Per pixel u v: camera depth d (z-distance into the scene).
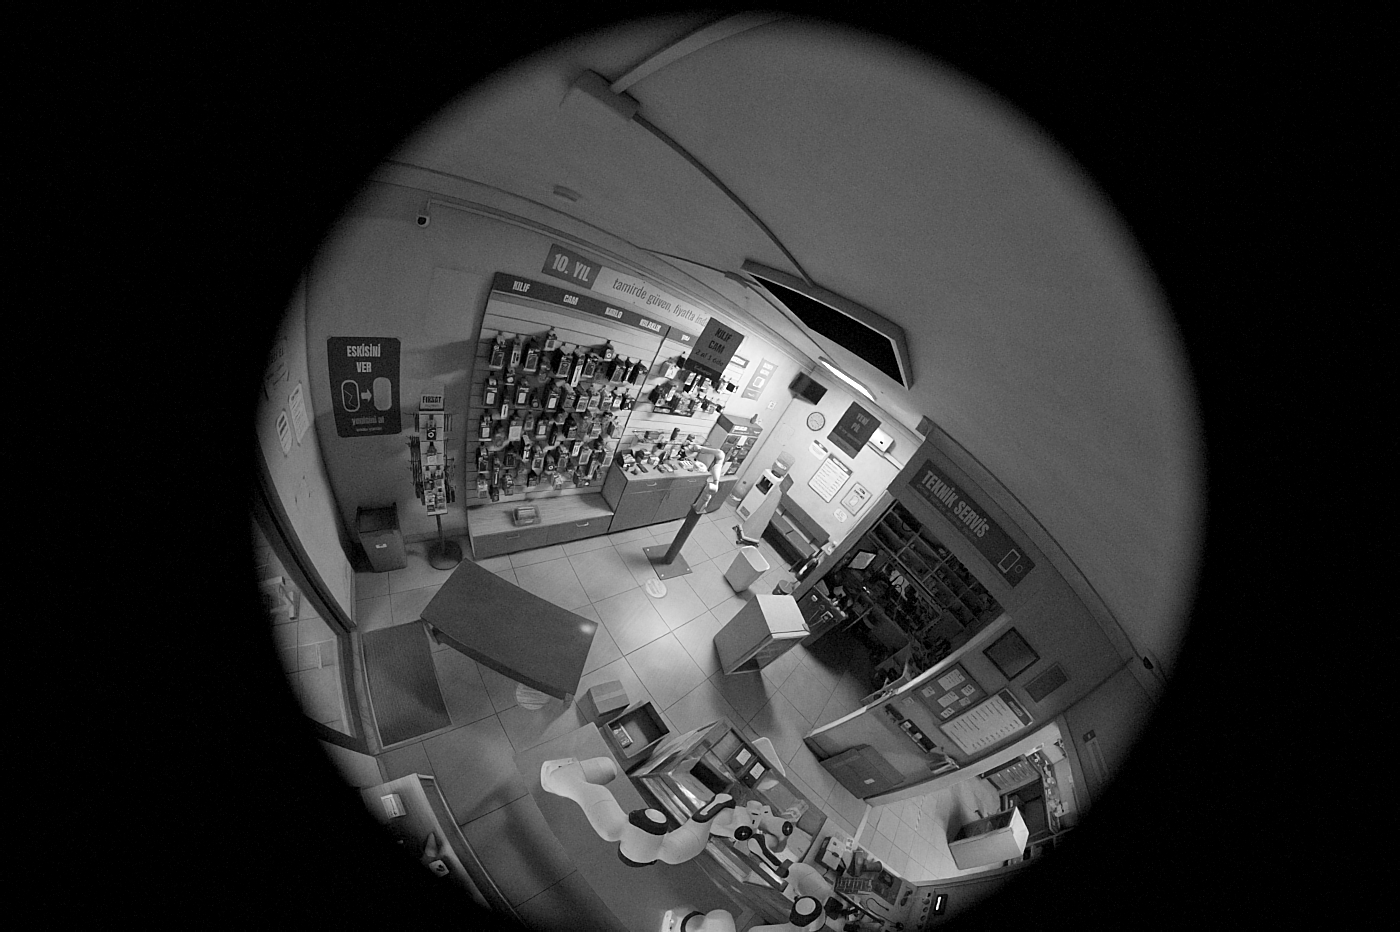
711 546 4.215
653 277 1.935
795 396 4.791
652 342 2.387
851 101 0.105
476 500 2.103
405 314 0.921
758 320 2.909
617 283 1.792
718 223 0.595
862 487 4.264
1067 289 0.133
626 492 3.025
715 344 1.902
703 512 3.141
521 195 0.889
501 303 1.332
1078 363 0.193
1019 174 0.079
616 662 2.228
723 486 4.463
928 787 1.541
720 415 3.851
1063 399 0.277
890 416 3.834
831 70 0.081
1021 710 1.196
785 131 0.179
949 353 0.523
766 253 0.671
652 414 3.013
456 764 0.919
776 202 0.362
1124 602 0.530
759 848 0.684
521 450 2.118
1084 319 0.139
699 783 0.923
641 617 2.739
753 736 2.216
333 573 0.858
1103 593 0.782
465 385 1.505
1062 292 0.141
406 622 1.332
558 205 0.974
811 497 4.795
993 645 1.398
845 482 4.417
